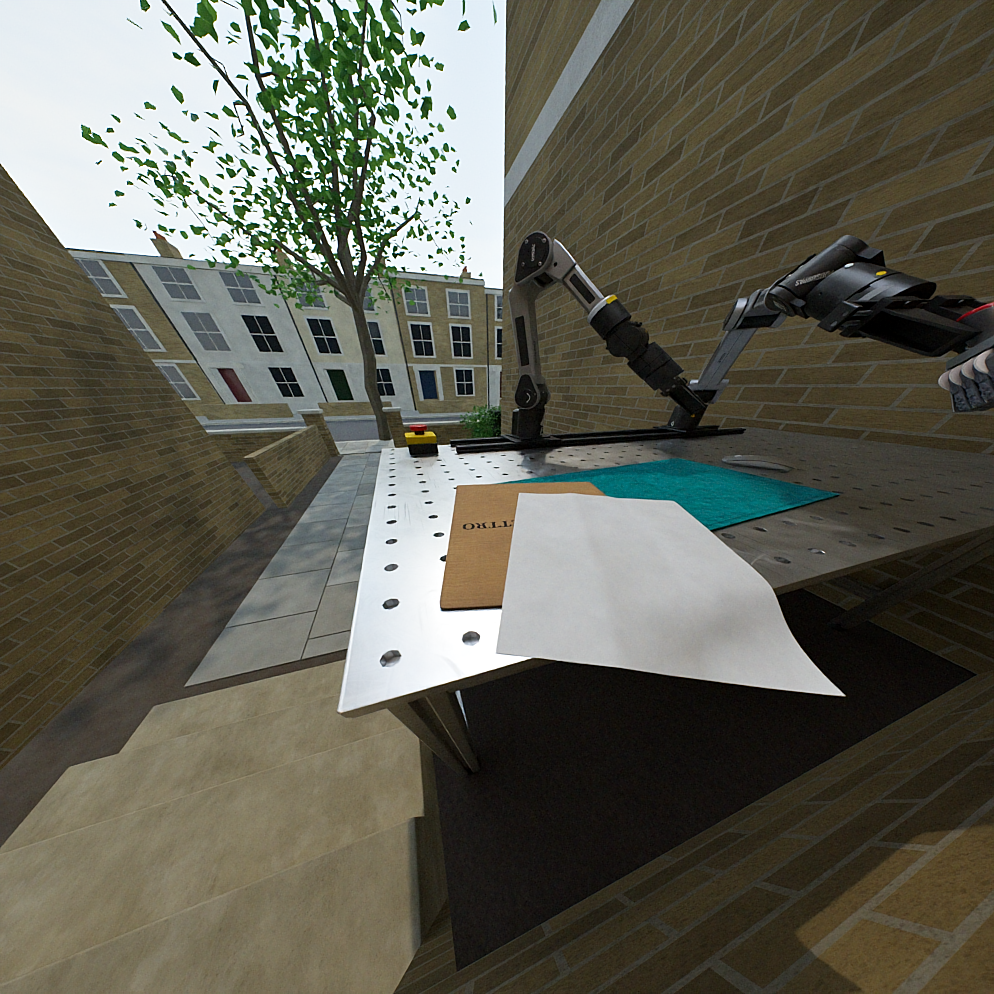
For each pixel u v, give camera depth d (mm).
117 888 673
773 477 466
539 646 165
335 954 524
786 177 860
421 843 687
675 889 343
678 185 1143
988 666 727
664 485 421
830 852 288
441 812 513
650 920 303
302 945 532
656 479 448
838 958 182
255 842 740
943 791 308
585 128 1494
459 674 150
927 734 487
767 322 515
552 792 537
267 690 1372
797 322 911
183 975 505
